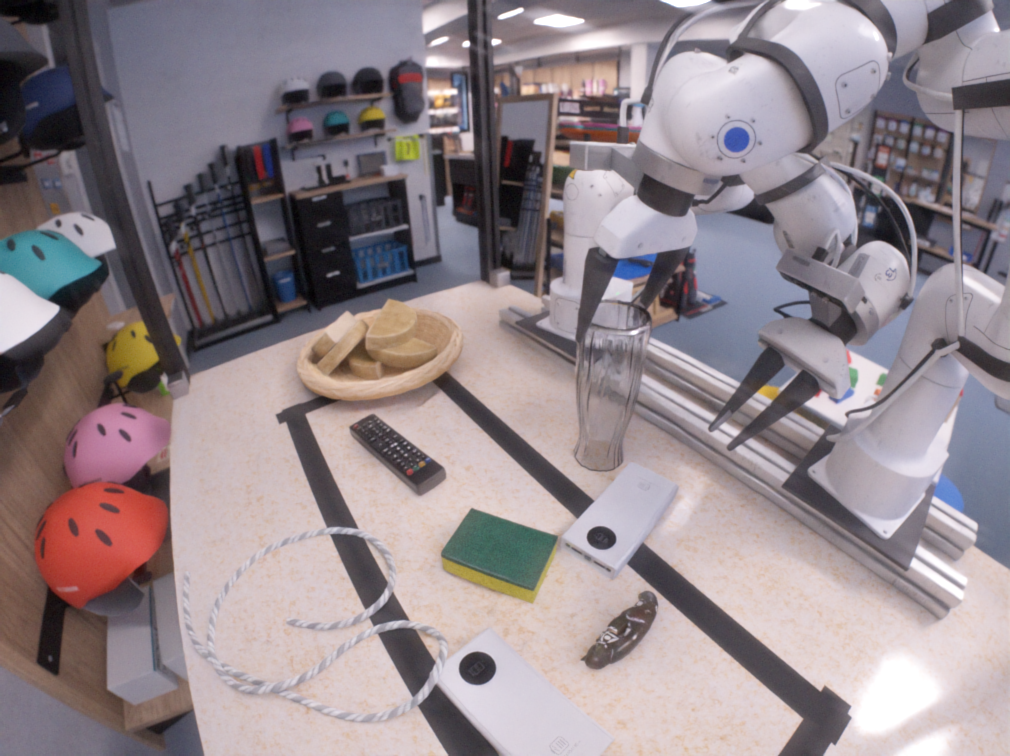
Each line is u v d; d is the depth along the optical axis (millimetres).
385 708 308
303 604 390
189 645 334
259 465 562
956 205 214
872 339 2596
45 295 447
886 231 4173
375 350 707
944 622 302
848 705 266
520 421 634
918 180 3783
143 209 2162
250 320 2957
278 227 2954
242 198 2687
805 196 366
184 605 364
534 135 1780
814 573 388
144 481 679
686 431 576
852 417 419
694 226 378
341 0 2319
